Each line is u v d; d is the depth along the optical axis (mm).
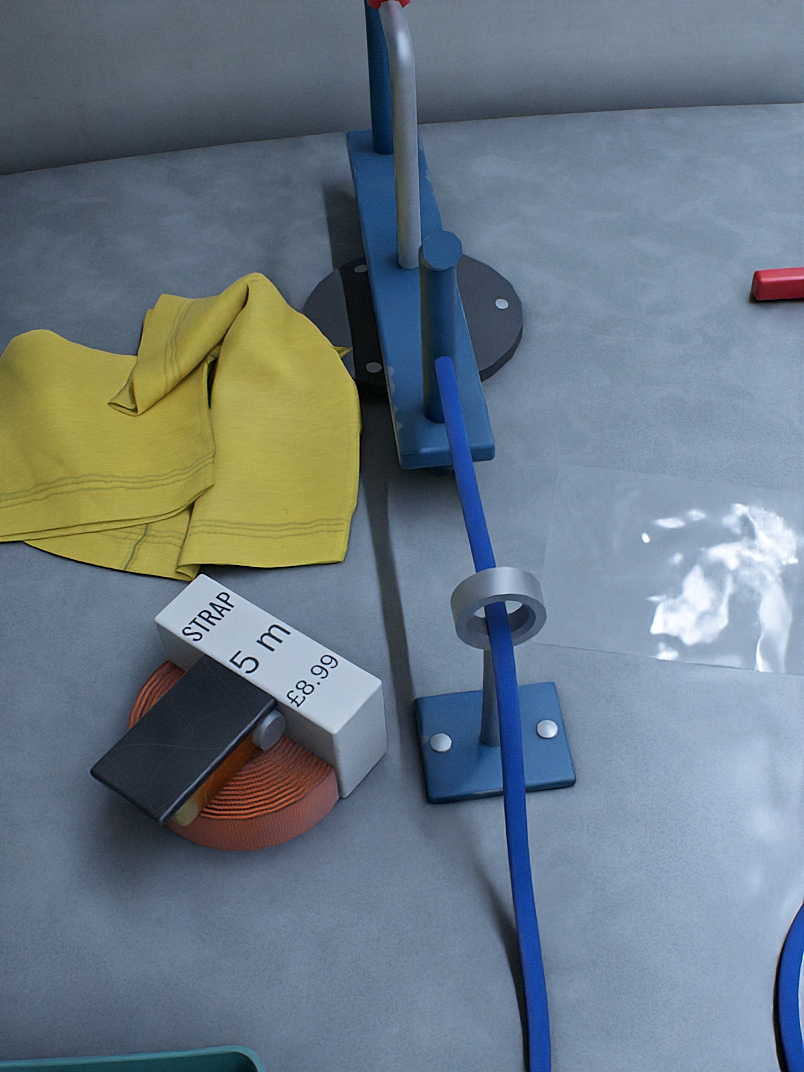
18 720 559
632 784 530
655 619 583
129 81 823
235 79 833
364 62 836
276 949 488
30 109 827
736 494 630
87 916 498
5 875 510
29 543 623
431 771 530
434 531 621
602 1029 462
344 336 699
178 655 536
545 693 553
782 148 829
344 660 512
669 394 677
